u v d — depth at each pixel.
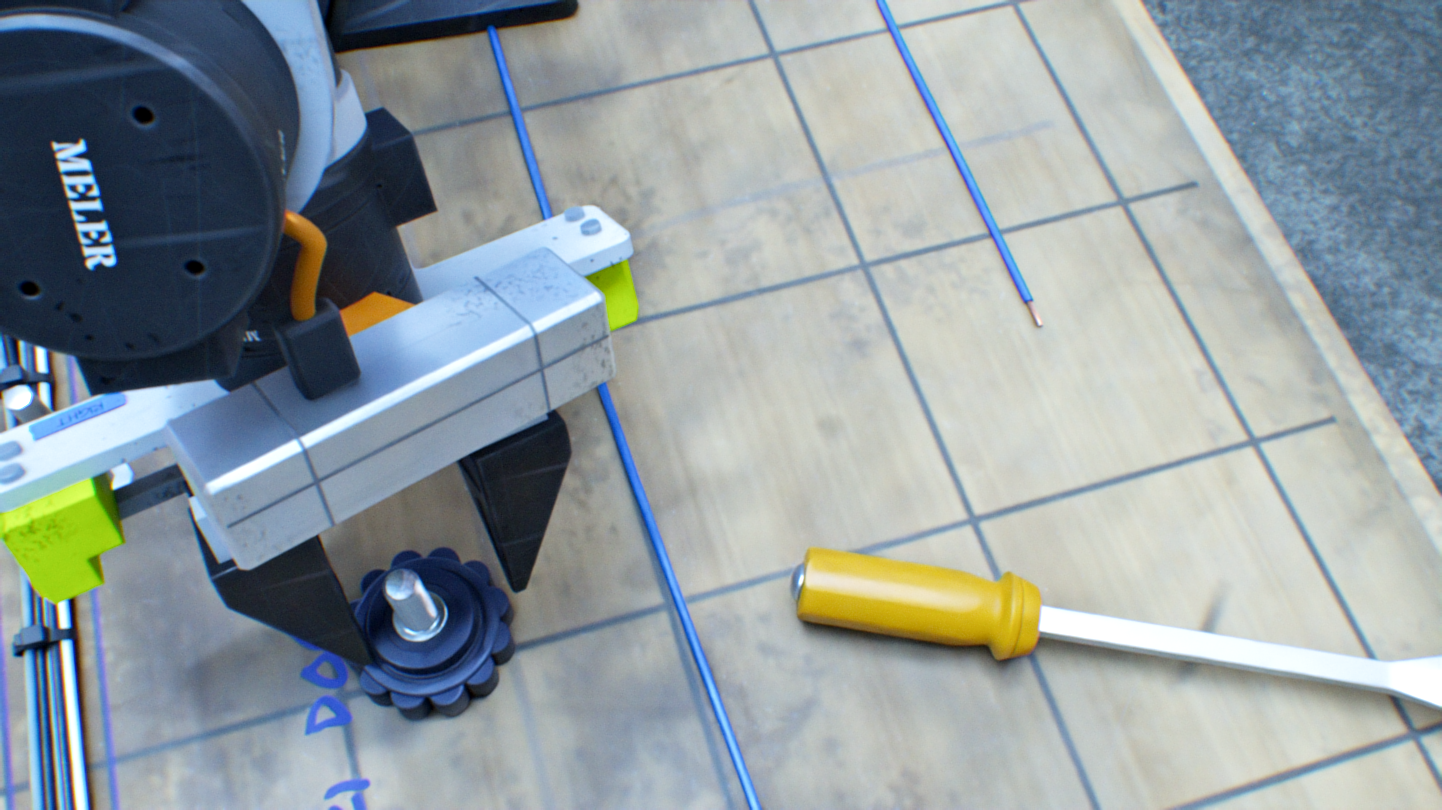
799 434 0.408
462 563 0.386
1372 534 0.395
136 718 0.364
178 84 0.182
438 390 0.250
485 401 0.260
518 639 0.376
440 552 0.372
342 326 0.239
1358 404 0.416
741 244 0.439
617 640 0.377
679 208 0.446
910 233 0.442
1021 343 0.424
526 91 0.467
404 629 0.352
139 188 0.190
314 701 0.367
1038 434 0.409
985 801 0.358
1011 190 0.451
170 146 0.187
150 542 0.388
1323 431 0.411
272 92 0.211
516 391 0.264
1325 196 1.535
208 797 0.355
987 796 0.358
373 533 0.390
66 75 0.179
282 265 0.271
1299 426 0.411
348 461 0.246
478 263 0.327
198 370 0.213
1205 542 0.393
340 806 0.354
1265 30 1.651
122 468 0.396
